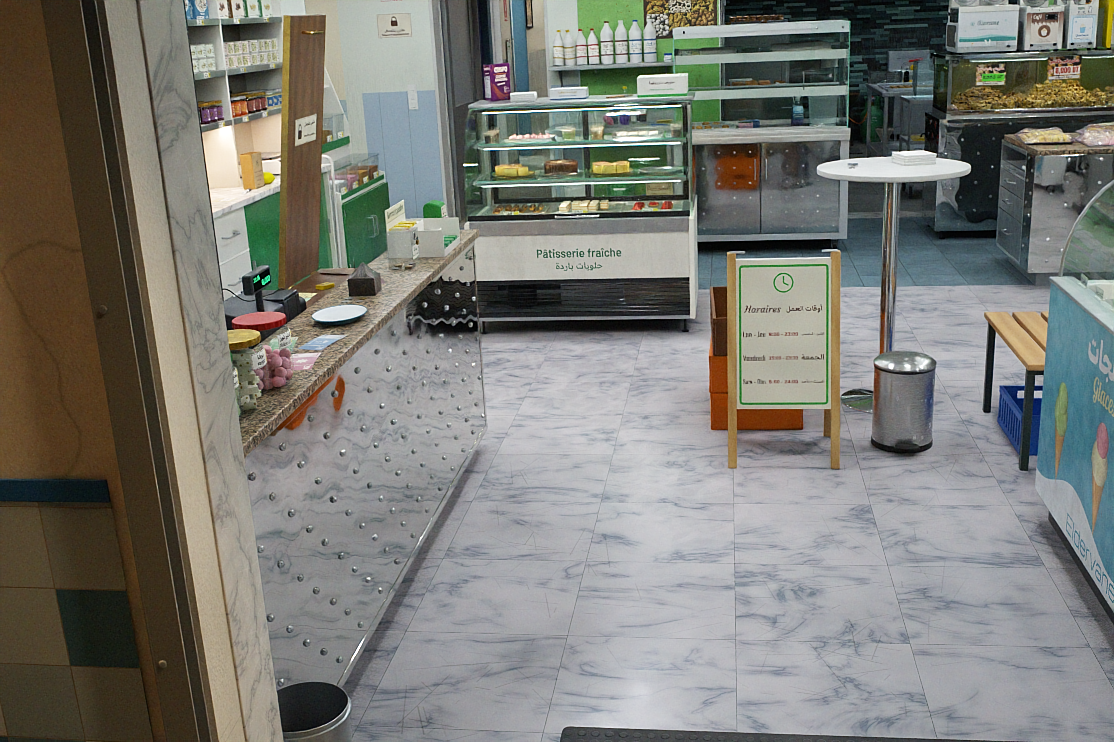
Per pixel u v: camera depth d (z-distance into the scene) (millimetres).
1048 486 3939
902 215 9983
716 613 3613
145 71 1794
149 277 1805
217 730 2034
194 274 1947
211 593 2016
